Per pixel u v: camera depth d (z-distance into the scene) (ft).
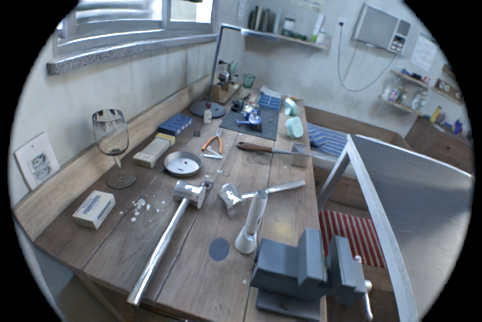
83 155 1.449
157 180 1.798
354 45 5.896
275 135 2.881
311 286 0.945
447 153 5.711
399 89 6.110
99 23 1.425
